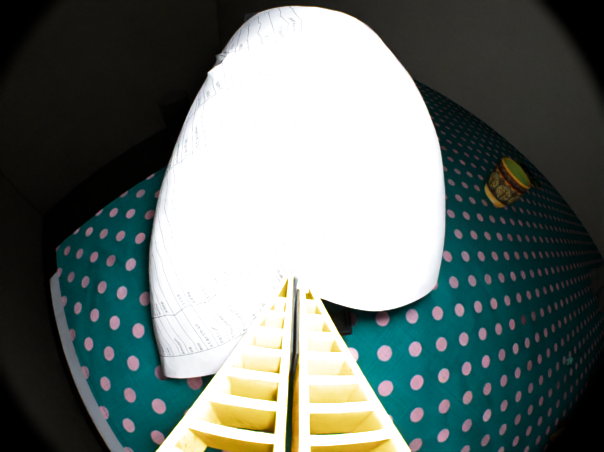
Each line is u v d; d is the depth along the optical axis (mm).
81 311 190
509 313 222
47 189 1159
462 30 472
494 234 304
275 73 88
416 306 234
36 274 850
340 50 86
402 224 124
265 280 117
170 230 95
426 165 116
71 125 1083
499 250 285
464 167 403
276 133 96
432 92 674
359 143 109
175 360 104
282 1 924
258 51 87
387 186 119
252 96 89
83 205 1327
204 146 91
